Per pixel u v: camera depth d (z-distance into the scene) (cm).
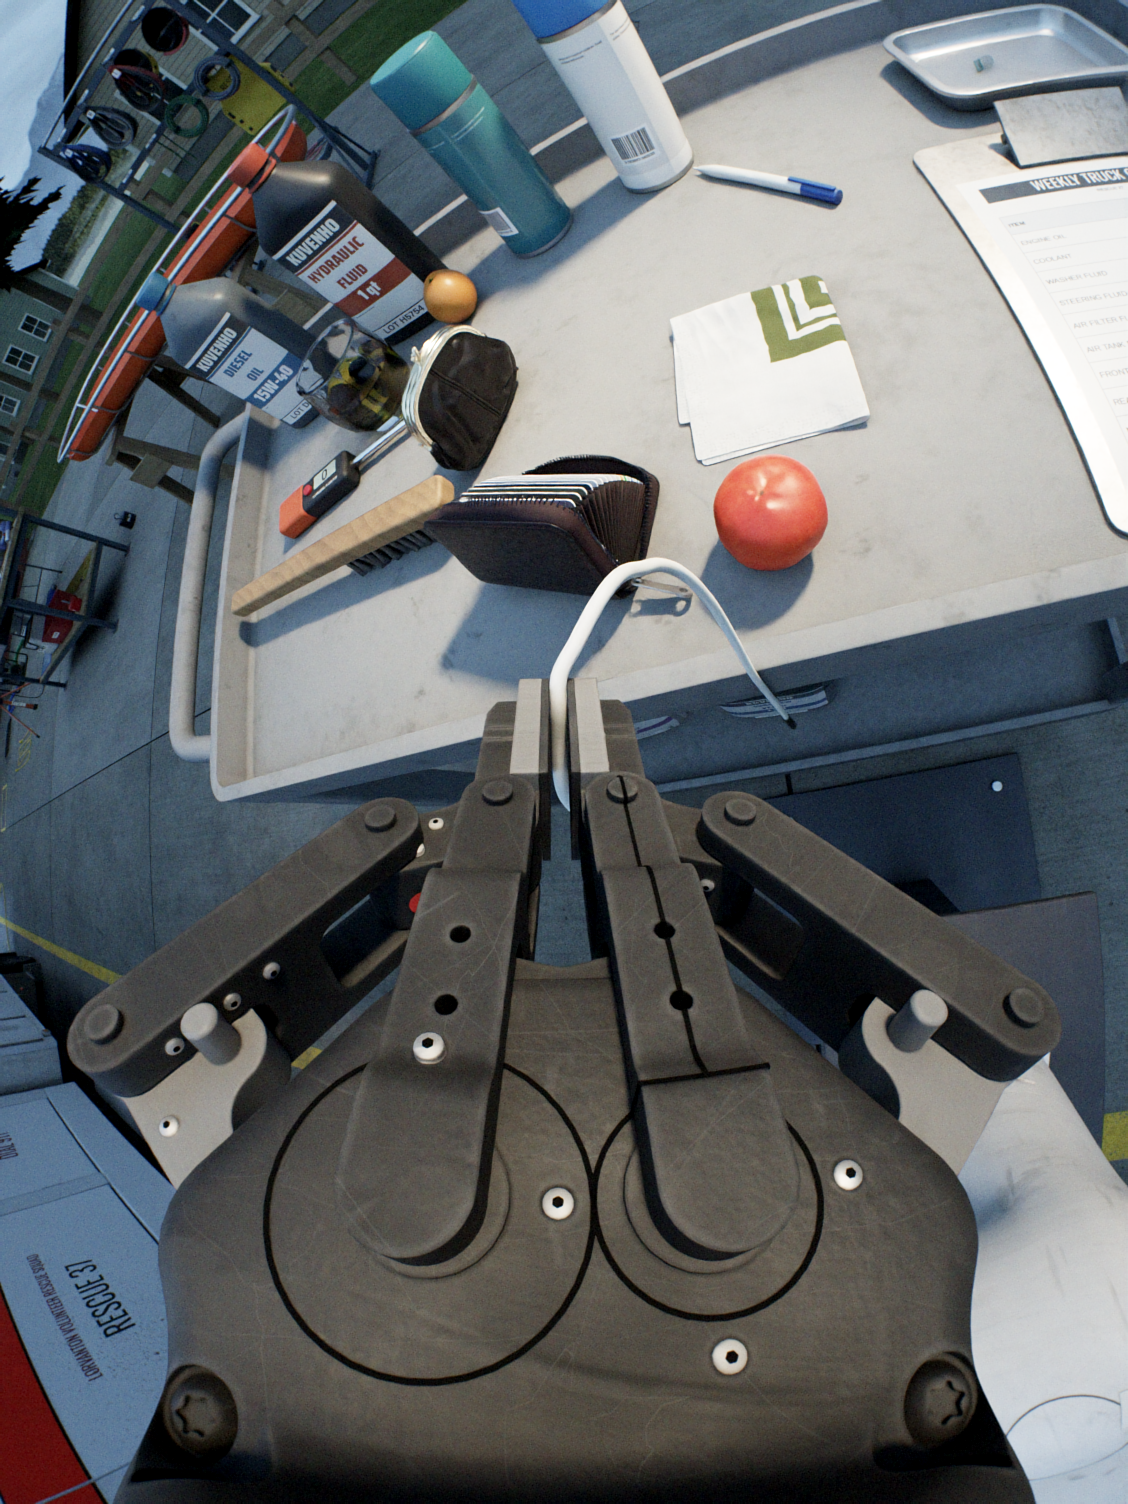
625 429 33.5
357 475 47.6
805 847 7.6
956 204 22.1
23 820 512.7
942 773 84.3
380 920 8.9
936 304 23.4
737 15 119.7
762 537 23.8
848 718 81.6
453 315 41.6
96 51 116.6
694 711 95.3
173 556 279.9
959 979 5.6
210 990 5.7
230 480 246.5
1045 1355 7.5
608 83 25.3
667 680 26.1
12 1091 170.5
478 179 32.3
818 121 27.3
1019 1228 11.7
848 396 25.4
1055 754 75.2
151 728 265.5
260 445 58.6
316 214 32.7
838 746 82.0
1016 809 77.0
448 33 247.6
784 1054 5.2
